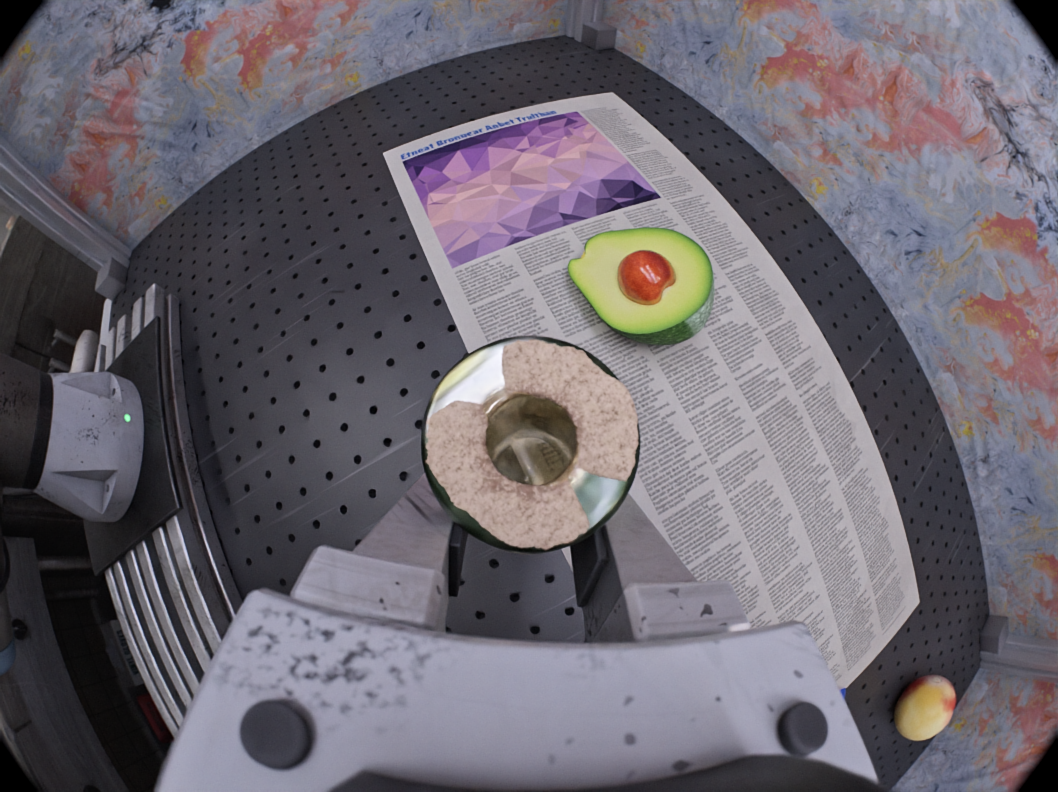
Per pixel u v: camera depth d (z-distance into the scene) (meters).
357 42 0.276
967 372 0.185
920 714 0.110
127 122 0.163
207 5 0.122
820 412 0.230
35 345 0.341
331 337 0.247
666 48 0.308
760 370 0.238
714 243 0.268
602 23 0.343
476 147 0.299
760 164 0.303
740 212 0.280
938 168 0.134
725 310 0.251
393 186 0.287
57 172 0.121
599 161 0.292
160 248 0.288
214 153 0.288
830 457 0.220
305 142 0.317
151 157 0.224
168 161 0.247
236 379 0.239
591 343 0.243
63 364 0.416
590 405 0.067
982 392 0.171
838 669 0.173
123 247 0.275
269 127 0.312
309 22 0.218
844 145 0.211
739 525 0.210
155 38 0.110
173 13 0.102
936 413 0.228
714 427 0.228
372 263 0.264
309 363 0.242
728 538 0.208
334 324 0.250
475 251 0.264
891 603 0.184
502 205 0.276
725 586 0.052
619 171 0.289
